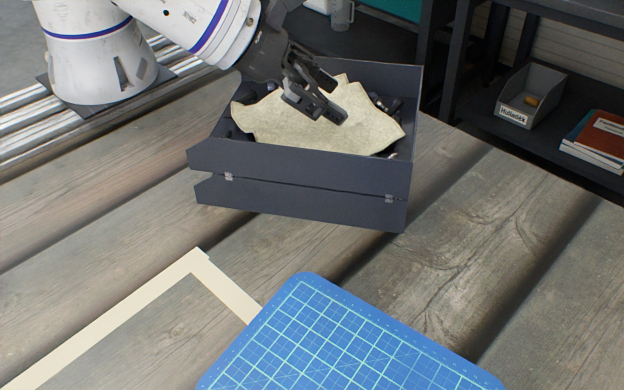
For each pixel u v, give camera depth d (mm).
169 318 649
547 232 744
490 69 2431
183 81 1050
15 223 776
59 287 688
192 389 580
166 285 686
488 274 691
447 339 621
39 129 897
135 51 950
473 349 611
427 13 1830
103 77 920
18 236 756
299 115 807
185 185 832
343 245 732
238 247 733
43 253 731
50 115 957
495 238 737
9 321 651
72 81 920
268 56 640
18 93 982
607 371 589
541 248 722
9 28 3049
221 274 698
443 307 654
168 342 624
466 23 1744
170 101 1013
